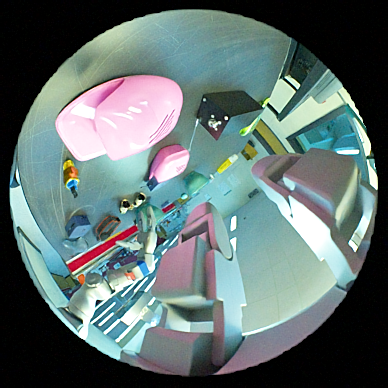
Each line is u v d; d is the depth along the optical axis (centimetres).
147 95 6.2
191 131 25.7
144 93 5.9
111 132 7.2
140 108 6.6
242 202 518.1
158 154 23.9
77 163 9.6
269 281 111.8
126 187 26.8
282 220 212.5
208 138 37.0
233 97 16.9
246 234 291.2
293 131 102.5
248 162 473.0
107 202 24.5
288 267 105.7
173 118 10.5
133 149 10.5
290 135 114.9
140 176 27.8
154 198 58.3
